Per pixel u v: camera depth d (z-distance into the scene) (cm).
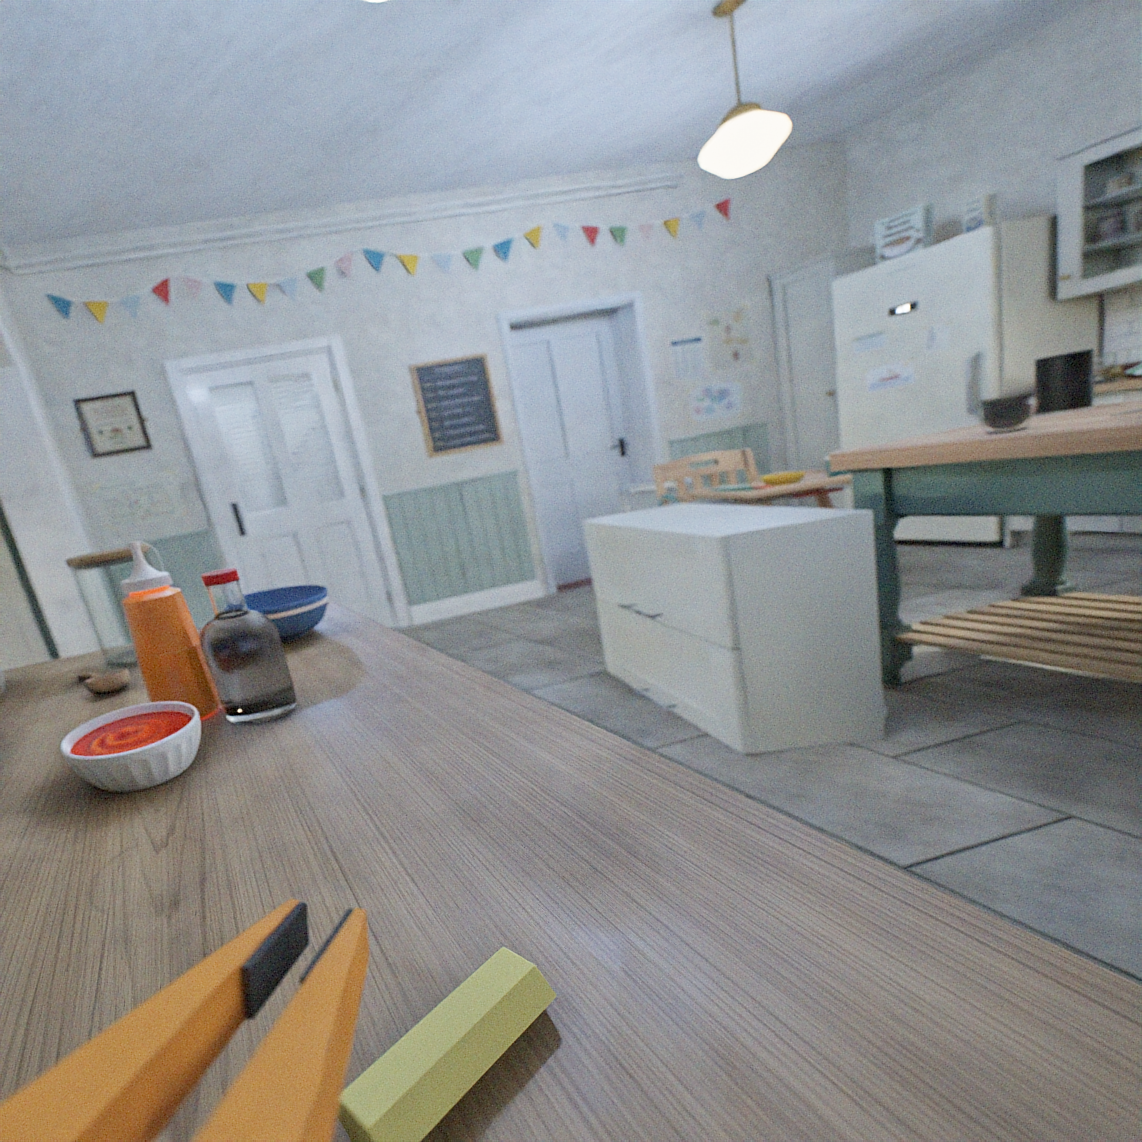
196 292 311.3
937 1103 14.9
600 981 19.9
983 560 285.7
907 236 302.6
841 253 326.5
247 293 316.5
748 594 151.6
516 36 212.7
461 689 47.7
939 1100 14.9
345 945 12.2
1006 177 297.1
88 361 310.5
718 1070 16.6
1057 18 265.6
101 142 228.4
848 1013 17.4
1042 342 278.9
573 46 223.8
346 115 240.1
